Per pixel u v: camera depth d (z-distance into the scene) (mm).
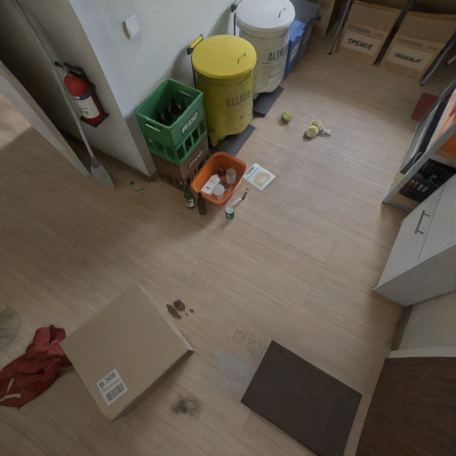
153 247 2120
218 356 1812
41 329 1806
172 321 1901
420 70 2784
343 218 2220
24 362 1722
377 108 2704
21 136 2561
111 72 1534
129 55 1583
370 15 2651
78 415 1683
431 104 2714
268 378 1752
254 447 1616
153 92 1816
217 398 1716
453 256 1306
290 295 1972
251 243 2133
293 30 2516
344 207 2260
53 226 2192
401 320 1893
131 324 1644
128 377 1530
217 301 1954
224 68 1818
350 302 1953
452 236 1294
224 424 1661
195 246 2123
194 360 1803
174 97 1983
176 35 1823
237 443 1623
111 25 1416
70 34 1396
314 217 2224
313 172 2400
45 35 1519
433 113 2258
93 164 2121
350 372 1774
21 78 2099
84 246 2124
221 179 2368
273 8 2075
